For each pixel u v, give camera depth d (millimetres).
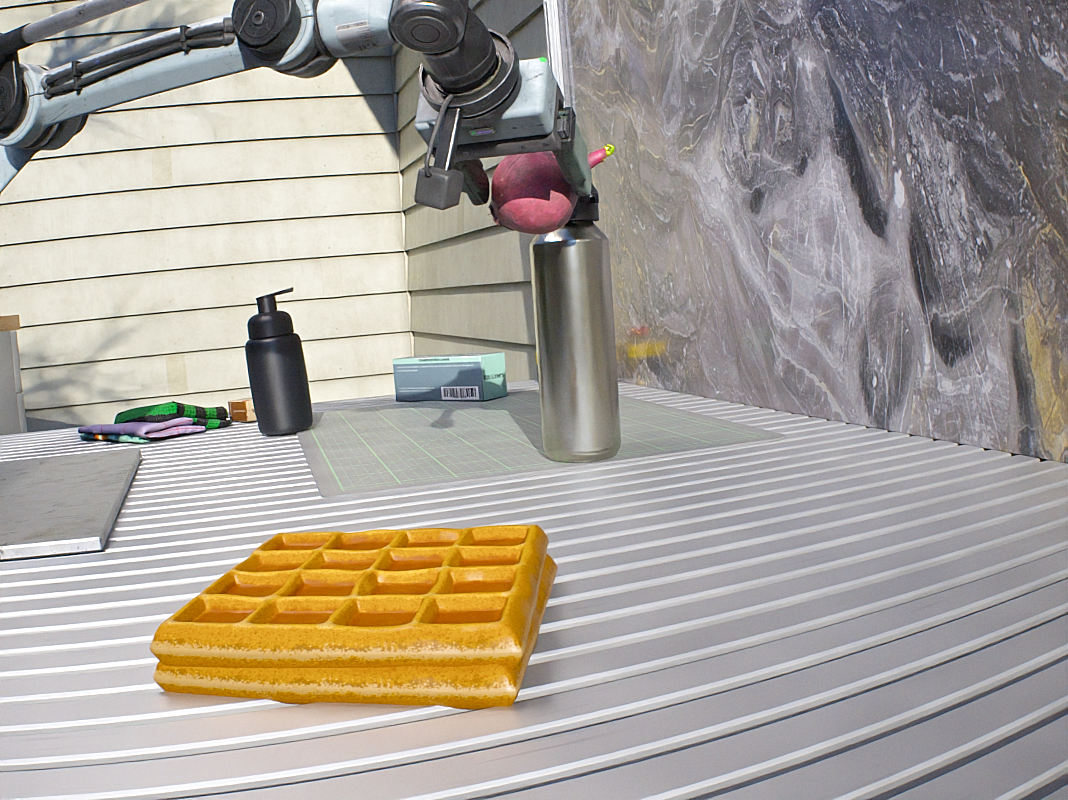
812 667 367
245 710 370
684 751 309
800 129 967
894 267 852
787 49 967
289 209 3315
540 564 466
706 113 1149
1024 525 522
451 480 800
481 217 2497
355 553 485
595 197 822
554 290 822
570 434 832
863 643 388
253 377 1135
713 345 1201
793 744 304
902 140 816
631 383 1449
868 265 889
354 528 663
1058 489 592
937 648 367
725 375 1179
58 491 795
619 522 631
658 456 847
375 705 366
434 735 336
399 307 3479
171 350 3215
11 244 3005
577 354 823
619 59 1363
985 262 736
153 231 3172
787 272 1026
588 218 824
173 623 378
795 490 678
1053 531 501
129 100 616
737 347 1145
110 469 901
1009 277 710
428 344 3268
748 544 562
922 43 767
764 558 527
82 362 3125
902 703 322
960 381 781
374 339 3462
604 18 1393
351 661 365
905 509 602
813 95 936
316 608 408
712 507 650
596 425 831
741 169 1090
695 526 605
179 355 3237
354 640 366
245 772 309
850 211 906
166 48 581
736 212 1112
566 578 524
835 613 424
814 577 480
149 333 3191
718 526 600
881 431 884
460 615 395
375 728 354
